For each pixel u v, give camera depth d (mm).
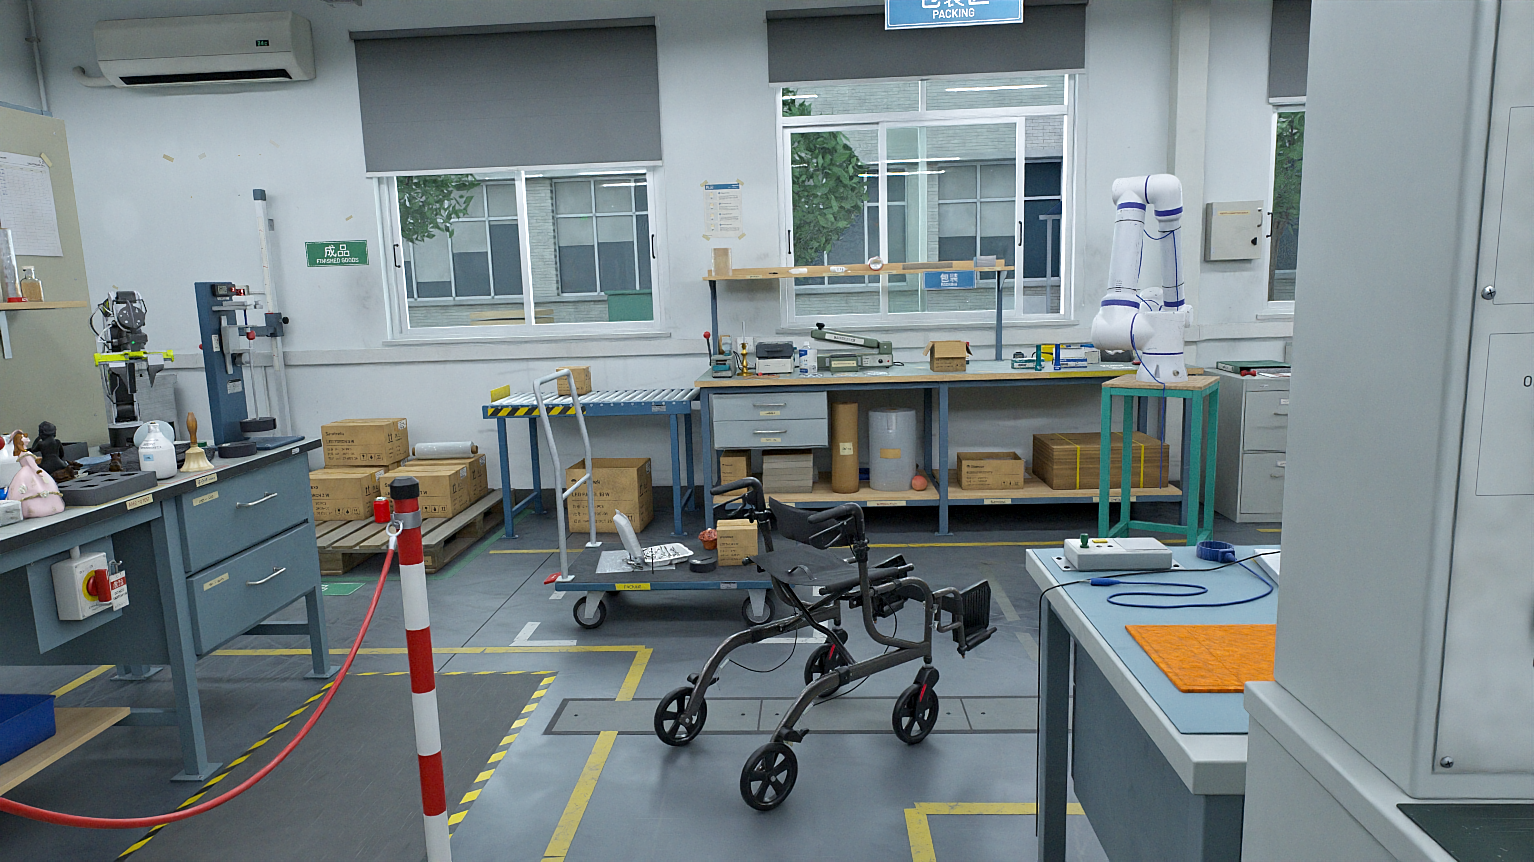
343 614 3783
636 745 2621
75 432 3012
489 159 5188
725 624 3531
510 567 4352
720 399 4598
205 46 4969
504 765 2534
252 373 2953
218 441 2930
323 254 5342
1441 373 594
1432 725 625
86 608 2127
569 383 3823
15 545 1923
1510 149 564
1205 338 5117
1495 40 557
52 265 2937
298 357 5422
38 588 2064
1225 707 1034
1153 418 5226
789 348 4759
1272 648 1179
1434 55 593
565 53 5080
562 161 5168
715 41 5039
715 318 5160
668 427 5390
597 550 3859
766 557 2644
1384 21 644
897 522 4929
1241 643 1198
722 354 4824
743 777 2220
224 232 5355
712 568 3528
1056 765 1645
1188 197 4915
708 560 3548
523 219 5321
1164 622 1290
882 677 3015
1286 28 4855
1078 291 5139
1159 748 1024
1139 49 4925
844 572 2561
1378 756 671
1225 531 4558
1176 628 1255
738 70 5056
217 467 2621
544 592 3976
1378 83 652
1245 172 4992
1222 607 1339
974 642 2679
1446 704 620
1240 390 4630
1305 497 763
